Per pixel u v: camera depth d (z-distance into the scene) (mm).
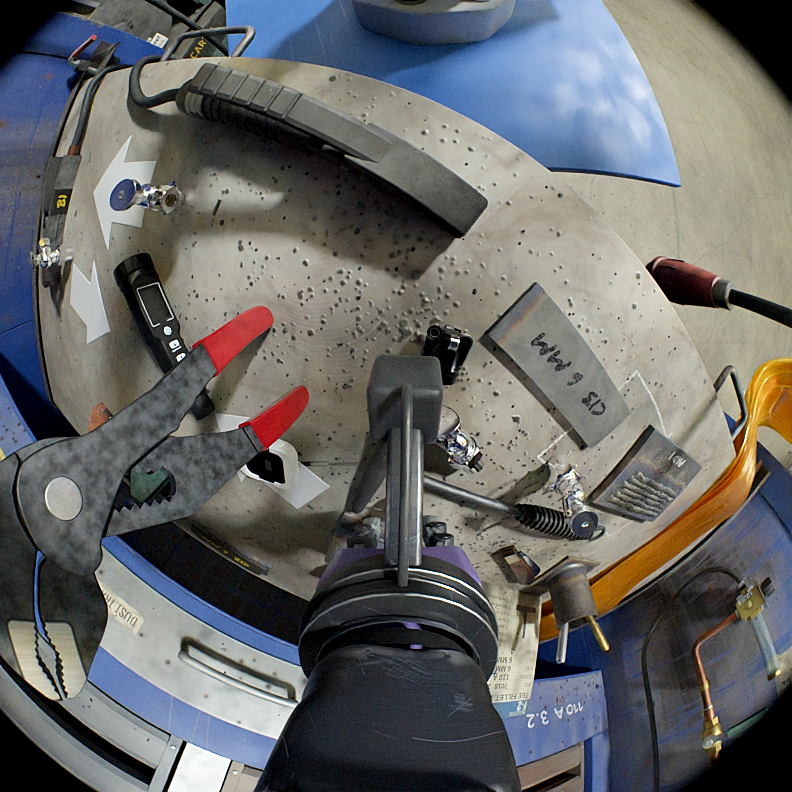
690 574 243
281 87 79
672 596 252
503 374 195
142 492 262
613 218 733
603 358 174
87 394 309
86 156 132
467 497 233
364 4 70
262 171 152
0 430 121
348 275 182
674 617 216
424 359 96
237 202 165
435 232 160
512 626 288
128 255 193
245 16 85
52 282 206
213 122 131
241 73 69
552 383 185
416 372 90
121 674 81
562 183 127
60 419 419
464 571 82
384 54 121
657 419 184
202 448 119
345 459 254
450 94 137
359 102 123
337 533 280
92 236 185
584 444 209
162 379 105
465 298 176
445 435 167
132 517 74
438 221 148
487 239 156
